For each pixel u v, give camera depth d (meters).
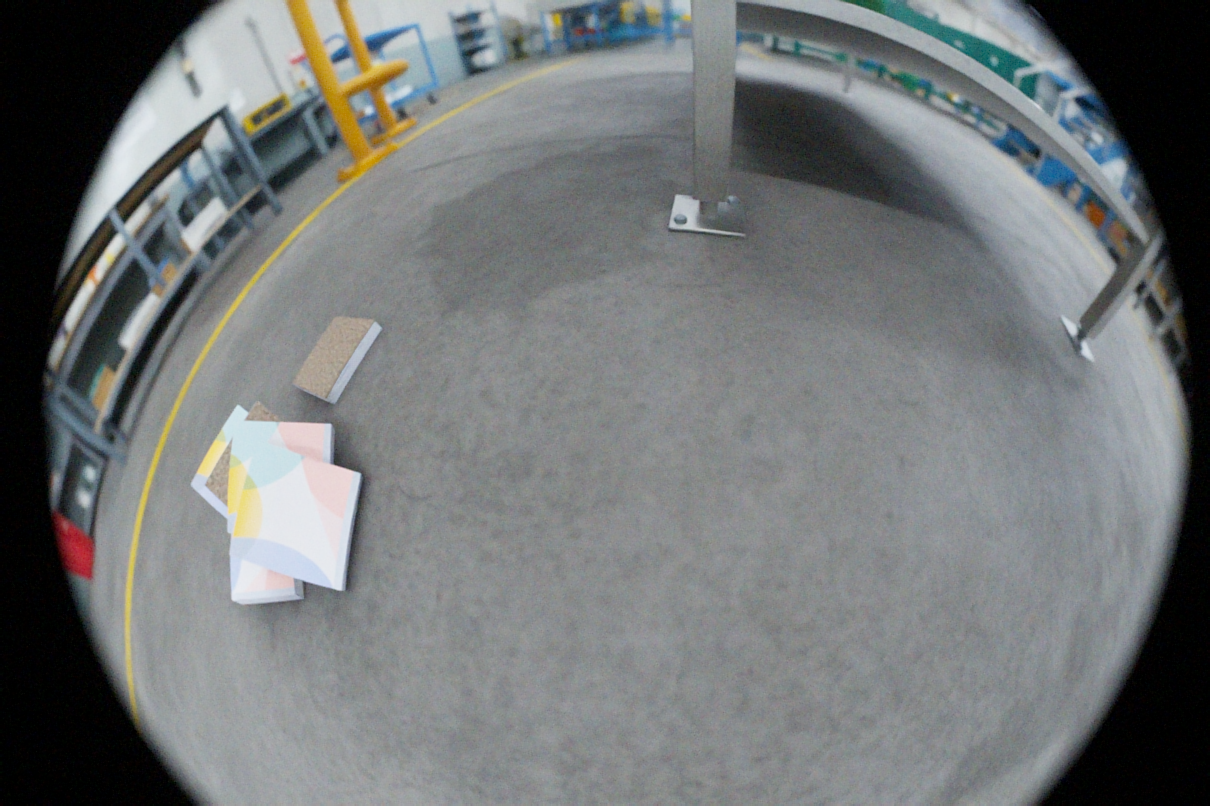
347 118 0.733
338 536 0.207
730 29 0.167
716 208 0.360
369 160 0.884
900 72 3.902
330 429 0.246
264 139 1.619
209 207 0.719
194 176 0.990
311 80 1.487
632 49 2.774
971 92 0.173
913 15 1.007
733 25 0.163
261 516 0.168
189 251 0.731
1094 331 0.177
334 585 0.188
